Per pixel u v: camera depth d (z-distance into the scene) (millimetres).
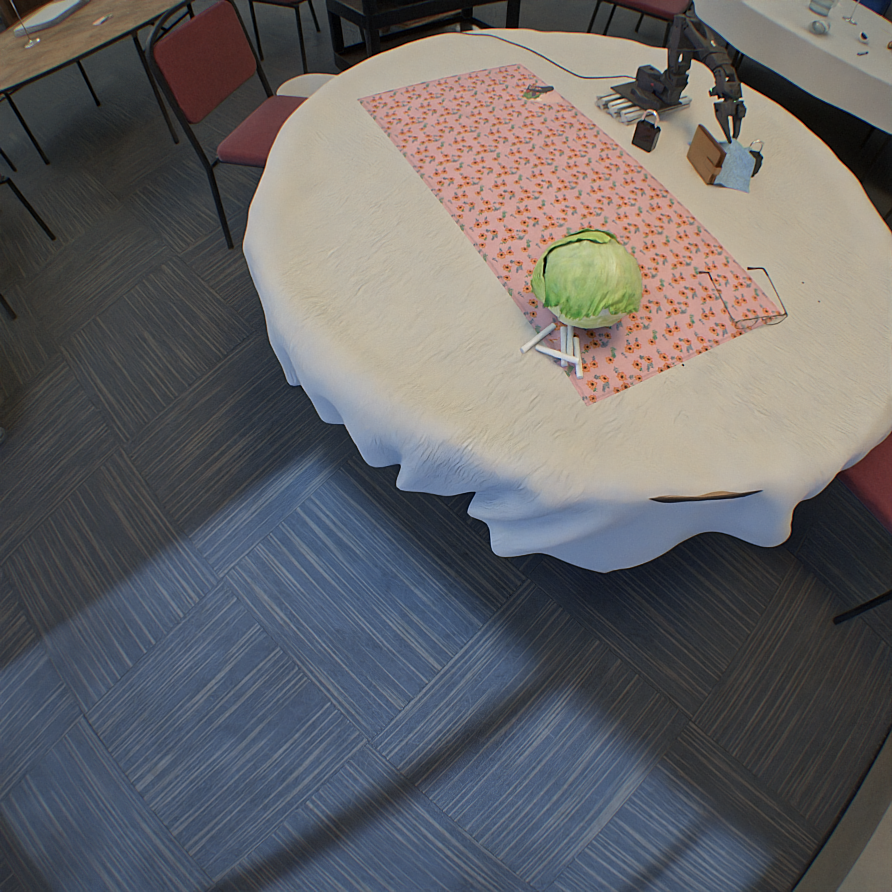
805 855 1099
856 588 1408
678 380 826
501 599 1418
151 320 1794
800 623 1373
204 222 1997
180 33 1199
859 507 1515
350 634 1378
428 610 1405
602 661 1350
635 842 1154
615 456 764
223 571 1438
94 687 1290
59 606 1378
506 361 835
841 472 1074
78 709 1260
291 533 1485
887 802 984
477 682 1331
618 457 762
